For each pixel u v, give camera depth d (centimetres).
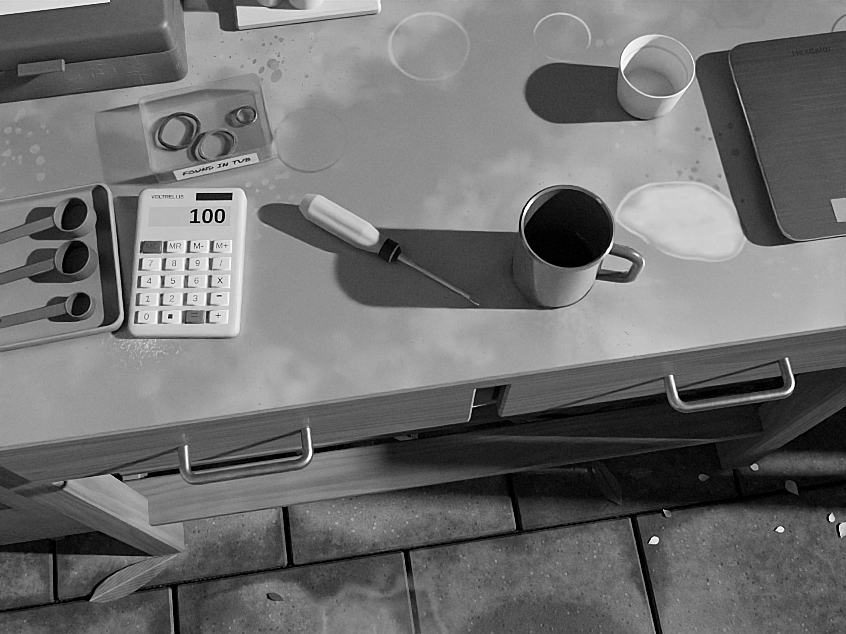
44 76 94.7
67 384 87.9
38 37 90.3
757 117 95.8
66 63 93.5
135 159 95.8
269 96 98.4
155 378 88.2
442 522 171.0
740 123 97.6
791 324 90.3
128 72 96.1
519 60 100.0
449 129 97.2
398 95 98.5
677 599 166.8
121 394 87.6
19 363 88.6
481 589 167.1
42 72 92.2
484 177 95.4
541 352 89.2
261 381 88.1
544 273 83.2
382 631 164.7
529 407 102.3
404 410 95.8
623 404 173.6
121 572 167.3
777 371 103.9
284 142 96.6
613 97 98.6
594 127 97.4
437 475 149.6
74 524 157.3
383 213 94.0
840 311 90.8
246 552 169.0
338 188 94.9
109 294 90.5
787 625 165.4
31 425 86.6
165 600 166.2
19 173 95.2
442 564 168.5
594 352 89.3
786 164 94.0
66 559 168.4
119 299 89.3
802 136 95.1
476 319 90.3
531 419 171.8
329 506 171.8
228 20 101.5
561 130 97.2
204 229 91.3
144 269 89.9
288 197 94.5
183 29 99.7
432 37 101.0
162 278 89.9
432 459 150.5
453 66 99.8
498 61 100.0
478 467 150.1
